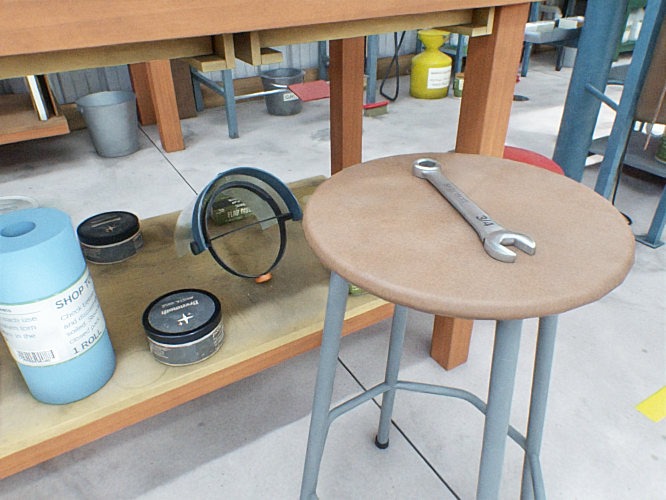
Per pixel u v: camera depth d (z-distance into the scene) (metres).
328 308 0.553
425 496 0.927
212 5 0.530
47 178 2.204
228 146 2.508
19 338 0.670
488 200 0.533
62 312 0.672
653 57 1.166
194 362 0.805
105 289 0.985
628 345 1.256
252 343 0.847
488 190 0.554
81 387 0.738
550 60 4.082
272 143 2.535
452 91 3.322
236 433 1.051
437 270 0.423
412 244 0.460
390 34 3.553
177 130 2.420
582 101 1.489
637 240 1.674
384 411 0.937
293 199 0.991
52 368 0.703
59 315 0.671
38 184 2.151
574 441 1.022
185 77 2.799
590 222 0.489
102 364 0.758
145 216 1.886
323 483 0.952
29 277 0.628
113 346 0.846
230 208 1.198
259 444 1.028
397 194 0.549
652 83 1.184
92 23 0.482
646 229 1.744
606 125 2.688
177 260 1.070
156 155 2.419
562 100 3.102
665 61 1.150
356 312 0.929
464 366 1.204
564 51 3.691
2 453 0.685
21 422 0.715
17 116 2.182
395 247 0.456
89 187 2.116
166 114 2.360
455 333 1.132
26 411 0.732
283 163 2.307
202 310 0.824
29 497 0.937
